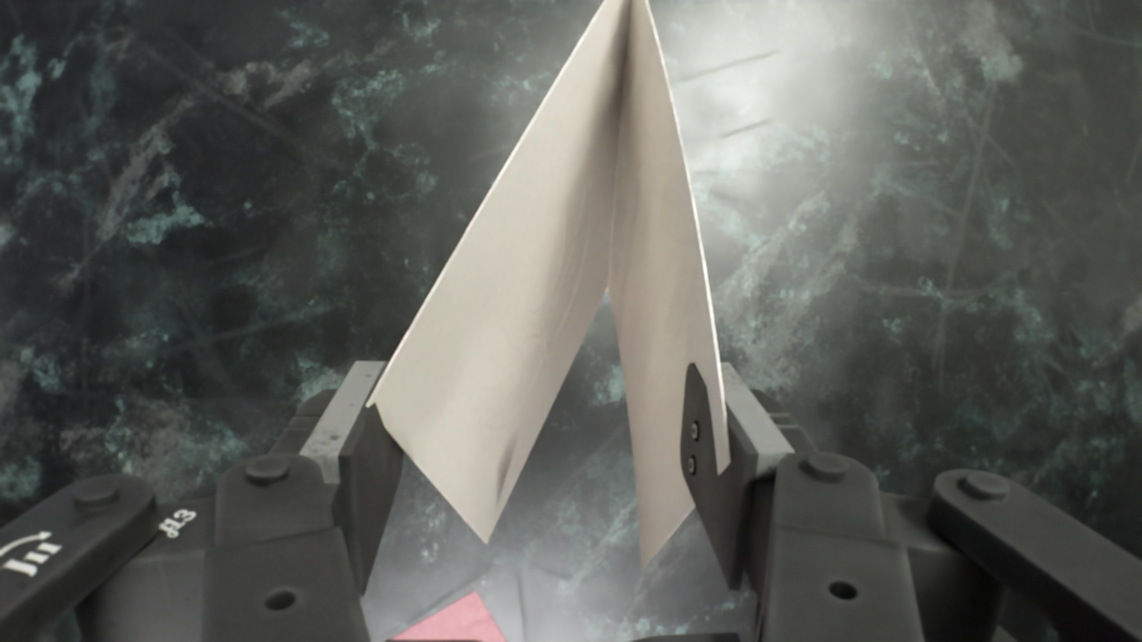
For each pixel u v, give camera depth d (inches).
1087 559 2.68
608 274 10.55
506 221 5.22
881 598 2.21
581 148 6.44
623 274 8.97
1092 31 21.90
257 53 19.43
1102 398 20.55
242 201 18.98
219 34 19.40
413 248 19.25
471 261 4.84
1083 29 21.87
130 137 18.89
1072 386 20.49
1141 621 2.30
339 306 18.92
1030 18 21.71
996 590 3.11
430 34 19.90
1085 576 2.57
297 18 19.63
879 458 19.74
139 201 18.74
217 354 18.52
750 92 20.53
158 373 18.33
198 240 18.78
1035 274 20.75
